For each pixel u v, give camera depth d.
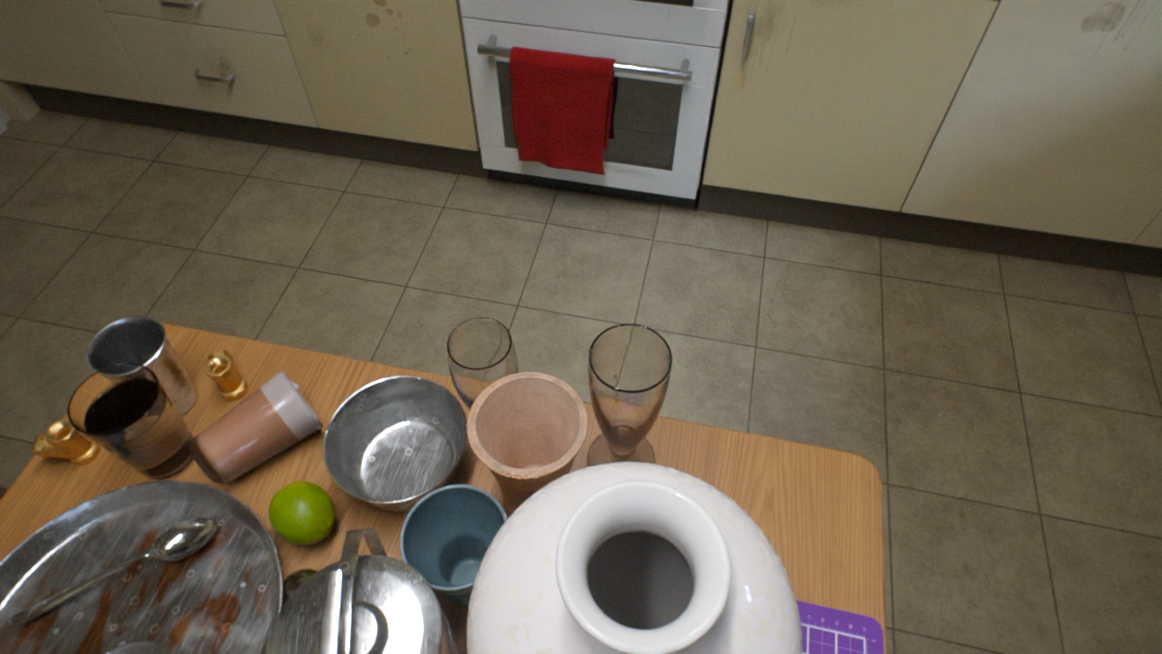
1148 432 1.675
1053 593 1.463
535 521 0.441
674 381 1.760
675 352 1.811
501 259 1.998
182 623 0.712
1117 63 1.488
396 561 0.582
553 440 0.743
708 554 0.375
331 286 1.943
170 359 0.795
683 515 0.387
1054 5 1.429
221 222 2.086
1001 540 1.527
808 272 1.964
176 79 2.072
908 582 1.476
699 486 0.461
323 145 2.232
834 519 0.772
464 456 0.817
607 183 2.011
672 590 0.606
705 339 1.834
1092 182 1.704
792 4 1.531
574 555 0.374
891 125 1.698
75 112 2.361
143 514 0.778
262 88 2.027
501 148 1.996
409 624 0.550
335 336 1.845
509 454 0.748
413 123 2.005
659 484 0.393
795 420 1.696
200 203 2.132
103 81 2.141
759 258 1.995
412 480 0.799
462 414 0.777
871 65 1.597
